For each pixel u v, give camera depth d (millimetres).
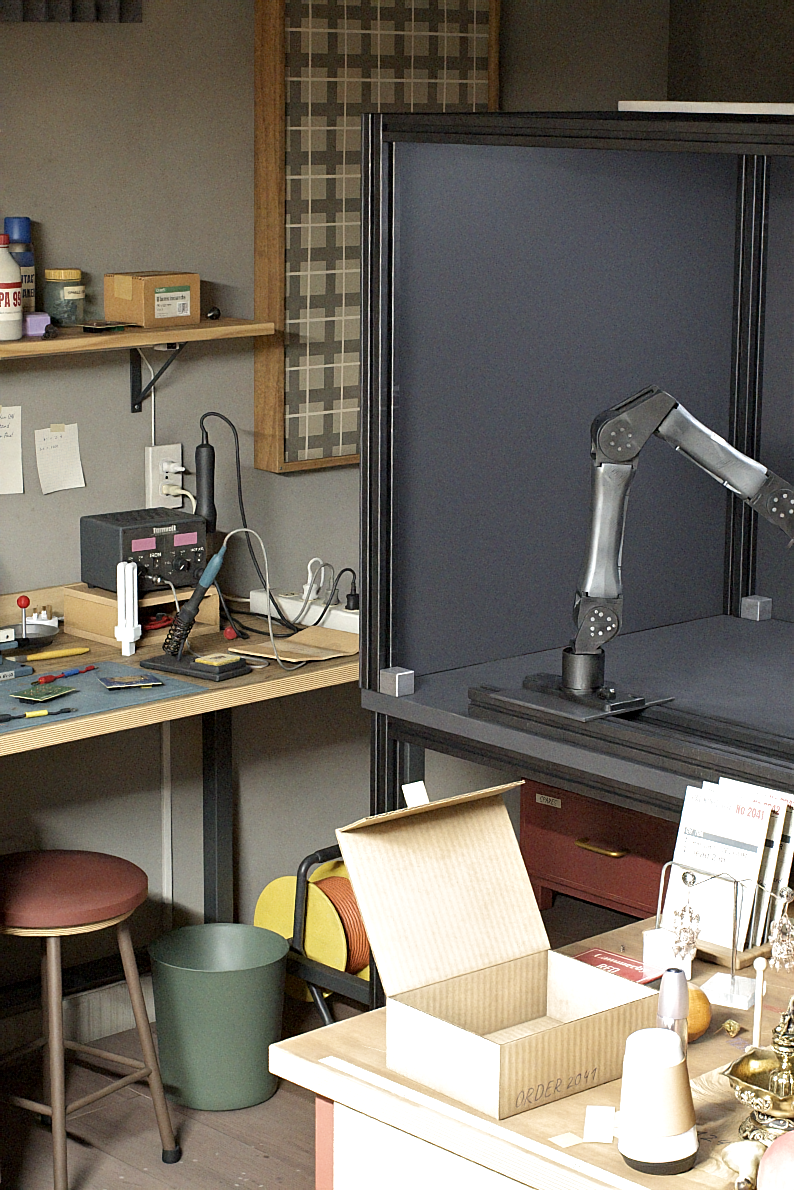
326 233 4637
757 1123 2107
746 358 4291
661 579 4287
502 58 4969
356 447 4778
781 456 4314
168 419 4530
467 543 3966
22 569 4359
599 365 4104
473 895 2339
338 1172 2287
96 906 3858
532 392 4010
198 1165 4091
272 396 4618
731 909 2551
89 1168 4077
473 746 3704
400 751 3872
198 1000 4246
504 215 3909
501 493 3999
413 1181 2213
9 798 4414
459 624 3982
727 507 4366
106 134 4342
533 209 3949
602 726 3502
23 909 3833
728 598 4392
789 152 3113
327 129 4602
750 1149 2032
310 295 4636
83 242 4343
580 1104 2188
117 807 4585
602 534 3562
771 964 2411
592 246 4050
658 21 5266
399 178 3701
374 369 3742
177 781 4674
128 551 4159
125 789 4591
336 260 4664
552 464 4066
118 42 4330
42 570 4388
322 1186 2335
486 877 2354
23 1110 4303
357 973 4806
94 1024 4610
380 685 3829
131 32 4345
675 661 4052
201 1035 4262
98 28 4297
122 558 4155
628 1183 2032
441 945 2298
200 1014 4252
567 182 3990
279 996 4320
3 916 3837
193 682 3939
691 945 2478
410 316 3811
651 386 3580
